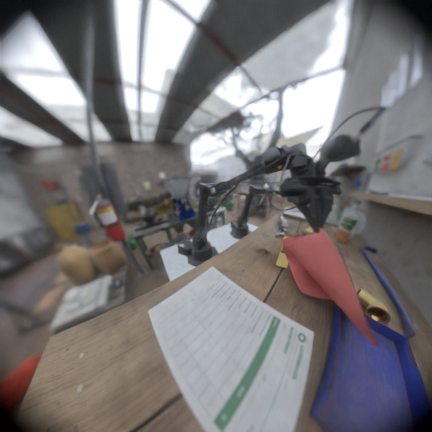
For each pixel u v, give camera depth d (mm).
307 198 152
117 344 79
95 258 752
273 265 271
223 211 1874
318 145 3225
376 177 244
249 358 85
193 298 189
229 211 3911
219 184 302
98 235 2087
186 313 156
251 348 97
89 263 729
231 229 906
